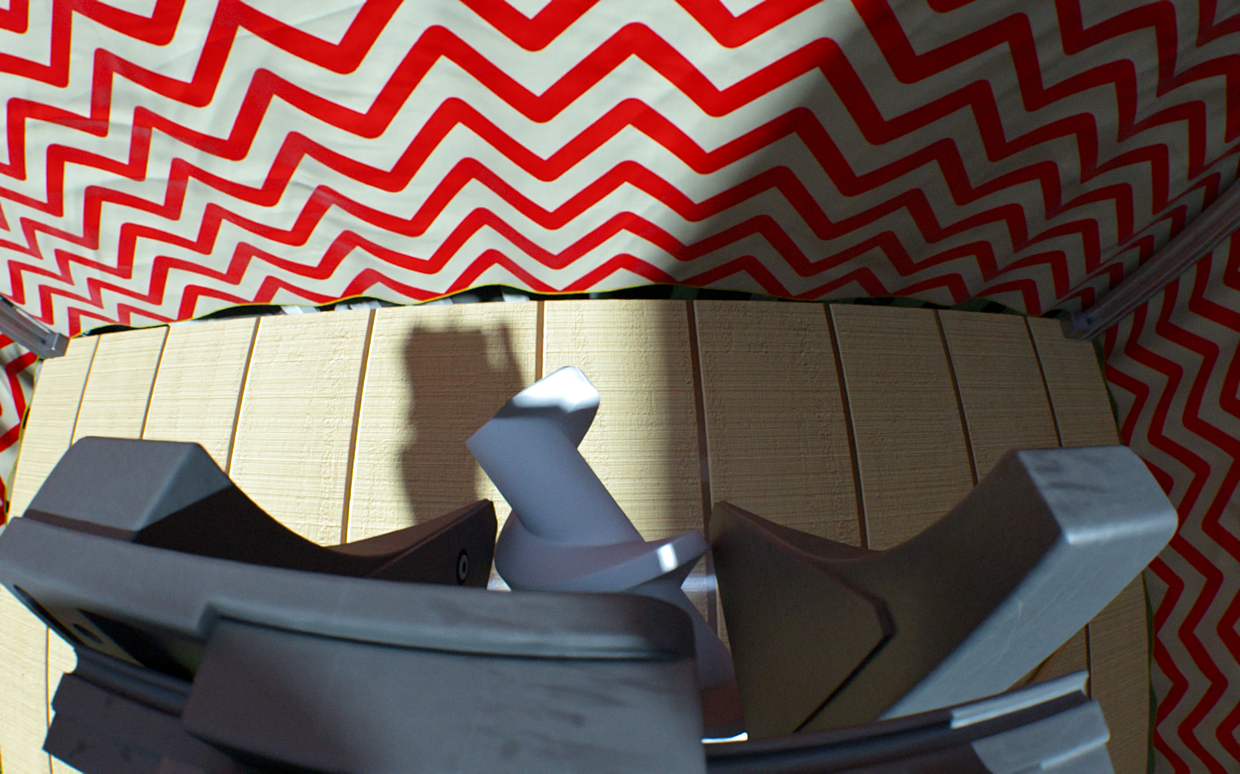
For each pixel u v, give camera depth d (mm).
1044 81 265
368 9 251
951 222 432
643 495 485
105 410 507
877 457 497
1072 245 436
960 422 511
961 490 485
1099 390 527
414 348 534
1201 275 366
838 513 479
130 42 216
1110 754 368
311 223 435
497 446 135
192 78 262
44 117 244
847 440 504
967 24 236
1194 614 354
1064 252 450
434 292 542
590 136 360
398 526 472
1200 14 157
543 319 546
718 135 367
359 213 414
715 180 412
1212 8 147
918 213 420
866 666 62
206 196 374
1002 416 513
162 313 525
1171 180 305
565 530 135
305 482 484
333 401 514
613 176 401
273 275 494
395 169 378
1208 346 362
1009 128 314
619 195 423
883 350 539
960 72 272
